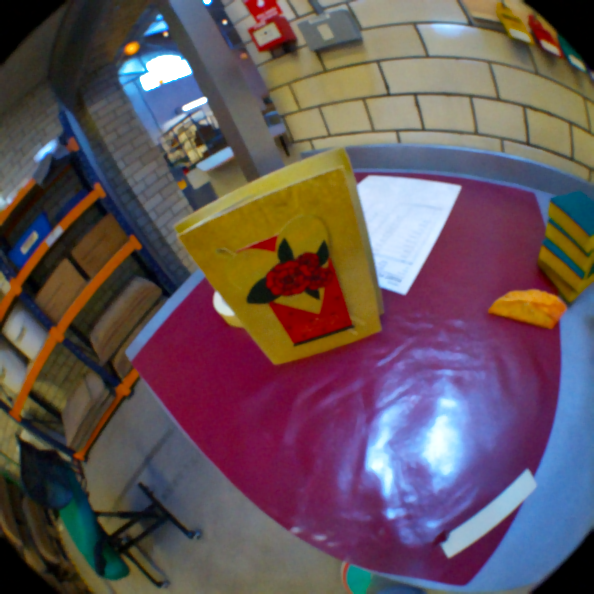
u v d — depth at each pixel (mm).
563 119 142
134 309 1542
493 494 105
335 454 189
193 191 2125
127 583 427
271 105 12427
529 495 82
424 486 141
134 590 389
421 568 85
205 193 2228
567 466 71
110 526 806
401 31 240
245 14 316
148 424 1354
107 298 1762
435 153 419
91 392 1402
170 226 1941
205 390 283
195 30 268
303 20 302
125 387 1533
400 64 315
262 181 155
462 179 397
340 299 213
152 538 763
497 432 140
